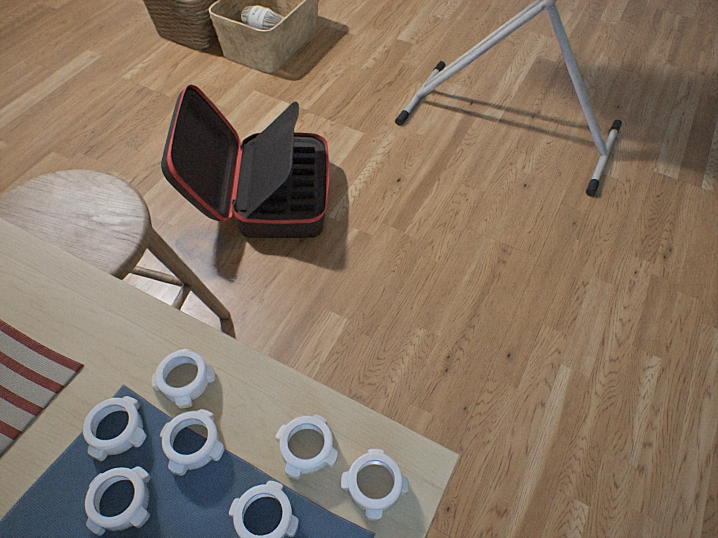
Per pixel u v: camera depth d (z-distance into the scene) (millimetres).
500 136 1780
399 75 1947
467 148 1742
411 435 456
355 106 1843
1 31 2023
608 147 1731
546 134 1792
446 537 1093
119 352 490
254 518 415
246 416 460
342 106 1841
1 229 565
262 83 1897
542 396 1271
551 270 1478
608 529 1111
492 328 1370
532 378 1296
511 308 1405
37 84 1856
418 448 450
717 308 1425
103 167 1644
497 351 1333
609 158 1736
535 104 1879
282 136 1457
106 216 958
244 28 1804
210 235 1510
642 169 1713
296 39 1964
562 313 1401
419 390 1269
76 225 946
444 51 2039
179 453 440
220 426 455
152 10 1941
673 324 1393
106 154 1676
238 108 1818
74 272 538
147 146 1702
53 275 535
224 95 1854
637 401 1271
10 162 1644
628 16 2218
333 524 413
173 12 1896
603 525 1115
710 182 1689
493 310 1400
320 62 1977
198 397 469
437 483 434
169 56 1969
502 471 1170
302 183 1549
